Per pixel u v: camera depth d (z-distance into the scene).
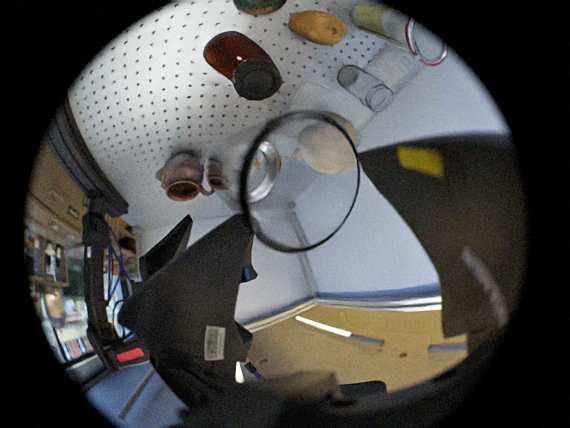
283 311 0.668
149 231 0.560
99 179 0.165
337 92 0.223
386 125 0.279
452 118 0.091
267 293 0.688
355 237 0.494
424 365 0.439
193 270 0.051
